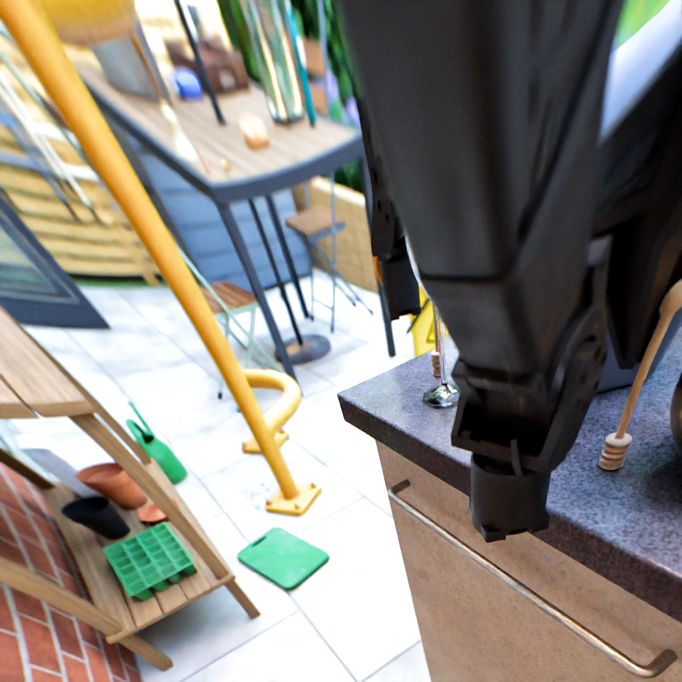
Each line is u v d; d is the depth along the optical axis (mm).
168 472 2155
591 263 206
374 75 146
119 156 1242
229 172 2259
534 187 155
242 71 2941
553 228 172
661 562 279
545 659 526
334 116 3900
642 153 231
